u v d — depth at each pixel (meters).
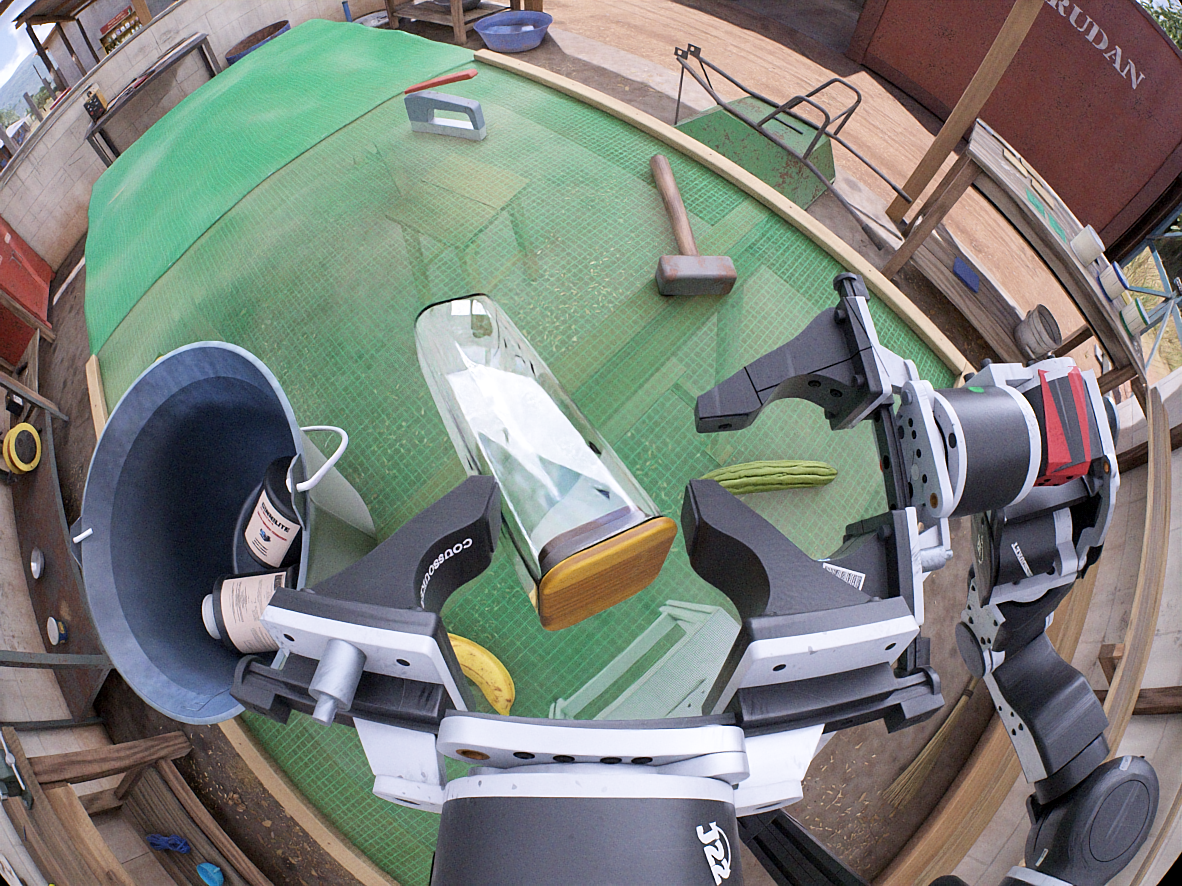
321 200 0.661
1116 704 0.371
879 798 0.958
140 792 0.612
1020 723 0.161
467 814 0.051
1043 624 0.198
